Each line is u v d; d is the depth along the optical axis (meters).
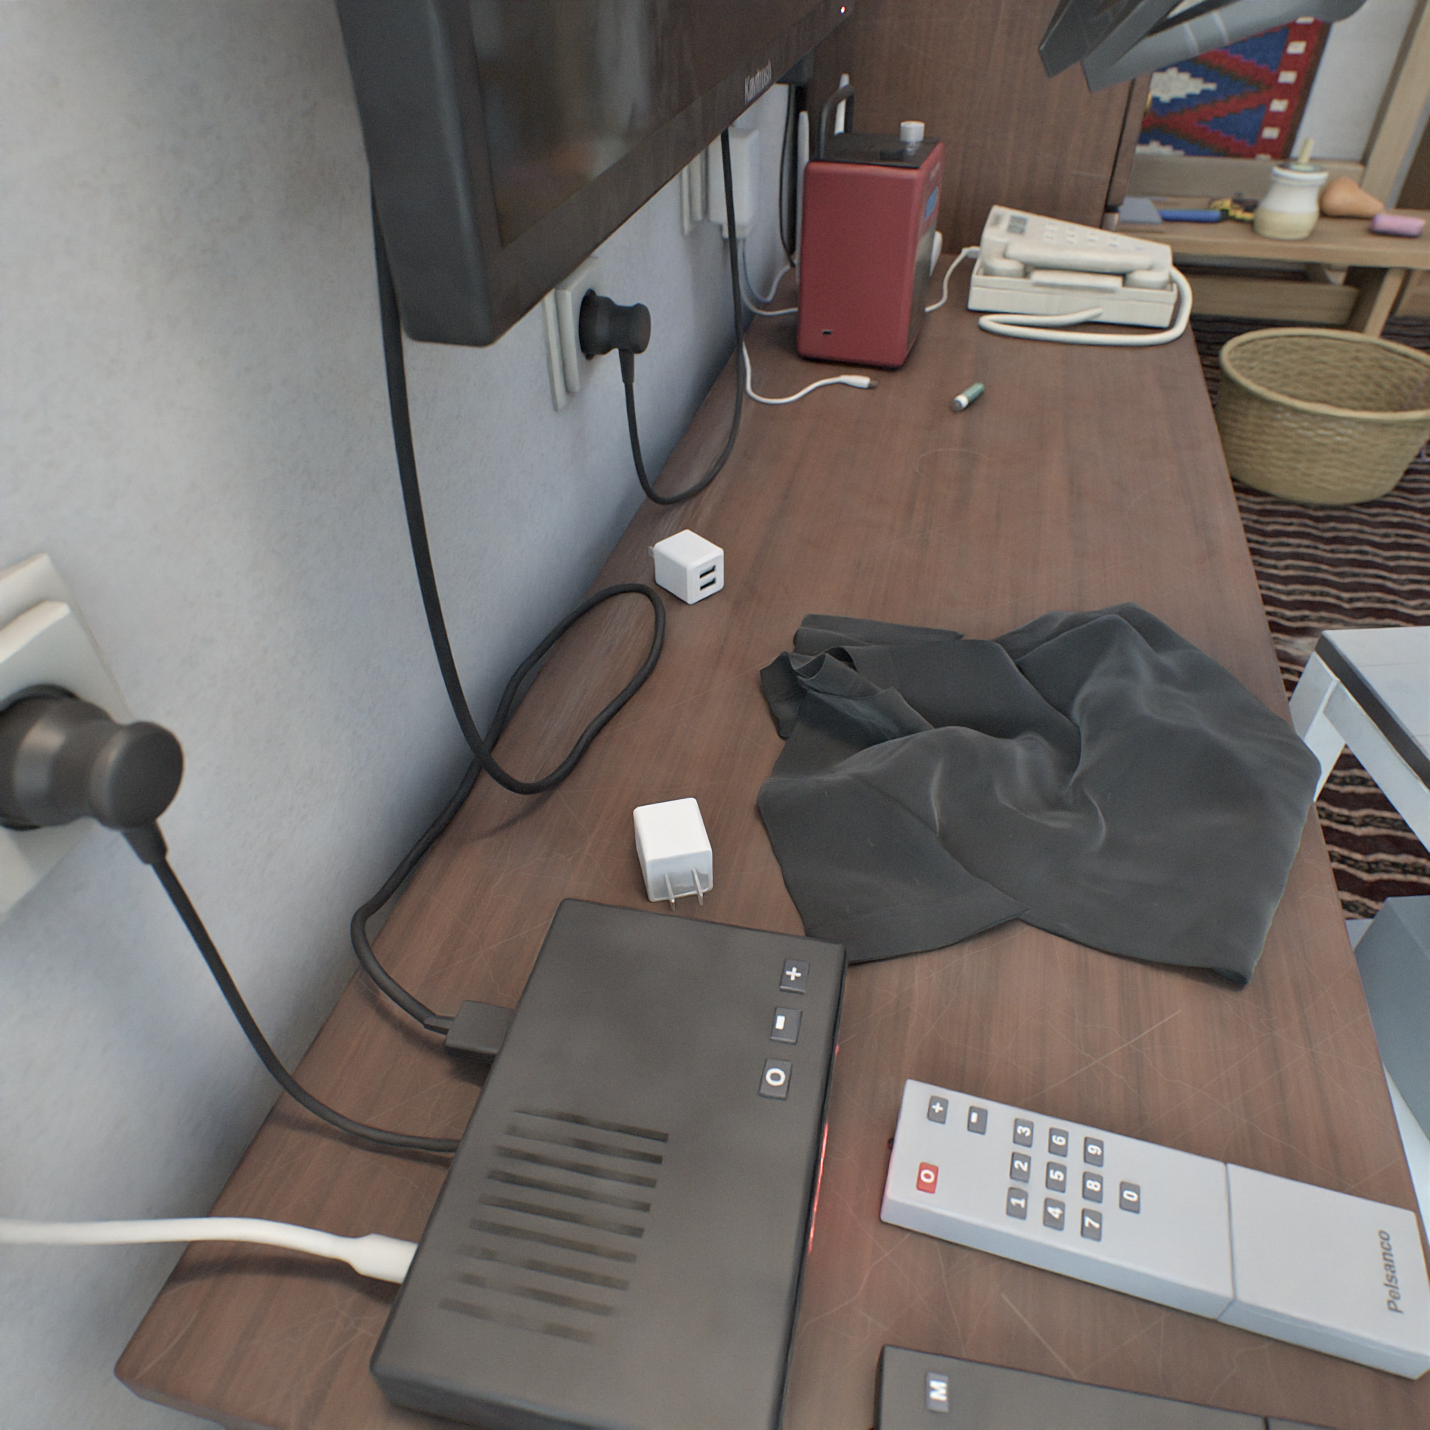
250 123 0.343
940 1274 0.349
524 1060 0.371
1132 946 0.443
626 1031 0.380
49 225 0.276
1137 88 1.073
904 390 0.892
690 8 0.431
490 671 0.600
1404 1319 0.319
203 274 0.333
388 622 0.479
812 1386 0.324
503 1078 0.366
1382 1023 0.731
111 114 0.290
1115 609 0.630
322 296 0.394
